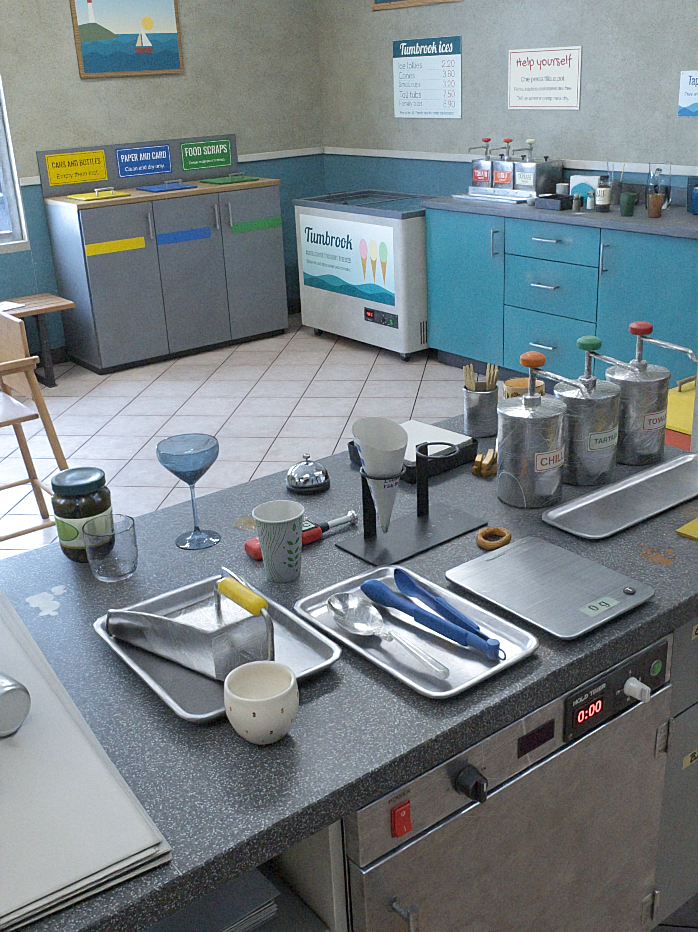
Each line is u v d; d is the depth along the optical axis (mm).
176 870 989
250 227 6096
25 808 1058
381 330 5777
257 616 1217
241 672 1187
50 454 4628
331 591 1471
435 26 5714
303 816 1066
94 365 5819
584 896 1474
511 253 4980
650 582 1482
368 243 5662
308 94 6661
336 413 4987
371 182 6533
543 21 5104
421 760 1162
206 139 6286
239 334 6257
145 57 5904
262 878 1243
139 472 4367
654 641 1413
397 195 6230
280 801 1076
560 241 4709
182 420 4995
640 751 1458
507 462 1733
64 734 1175
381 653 1333
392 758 1134
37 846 1005
